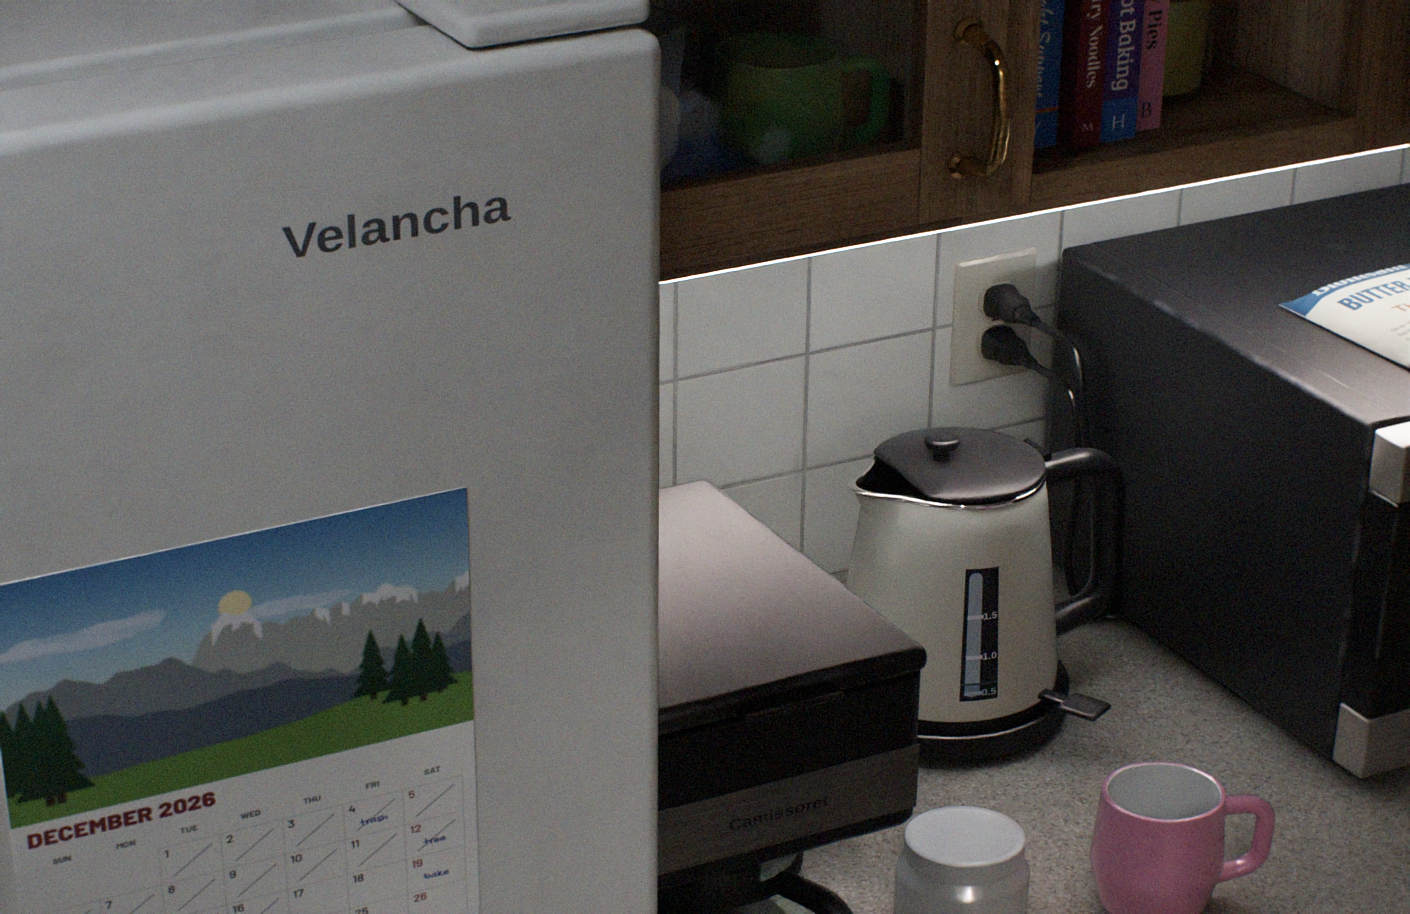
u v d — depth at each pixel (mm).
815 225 2030
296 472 1378
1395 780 2314
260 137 1299
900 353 2526
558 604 1474
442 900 1521
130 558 1359
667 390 2440
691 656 1838
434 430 1400
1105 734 2373
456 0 1351
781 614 1883
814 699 1808
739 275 2423
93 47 1341
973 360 2555
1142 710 2404
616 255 1402
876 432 2551
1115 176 2147
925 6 1995
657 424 1456
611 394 1434
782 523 2549
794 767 1845
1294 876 2202
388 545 1416
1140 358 2402
